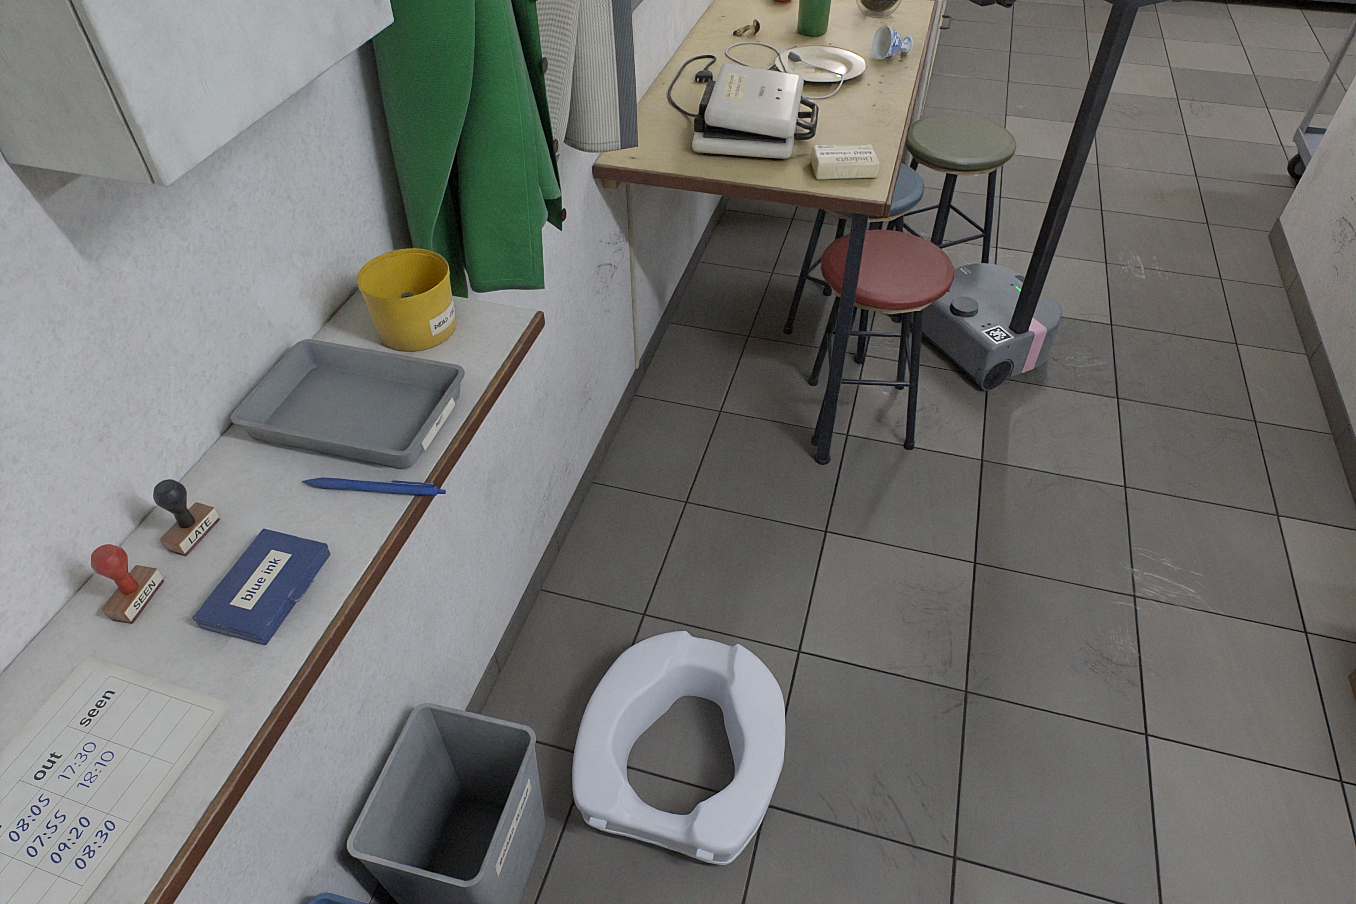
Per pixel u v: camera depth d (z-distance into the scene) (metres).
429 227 1.075
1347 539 2.048
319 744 1.207
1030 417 2.346
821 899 1.513
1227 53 4.009
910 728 1.731
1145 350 2.536
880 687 1.794
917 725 1.735
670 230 2.468
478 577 1.629
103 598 0.764
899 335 2.285
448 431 0.905
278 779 1.128
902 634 1.881
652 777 1.667
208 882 1.030
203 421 0.879
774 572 1.999
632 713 1.659
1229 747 1.697
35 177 0.662
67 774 0.652
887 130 1.868
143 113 0.581
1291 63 3.925
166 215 0.786
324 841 1.272
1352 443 2.182
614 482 2.198
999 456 2.246
